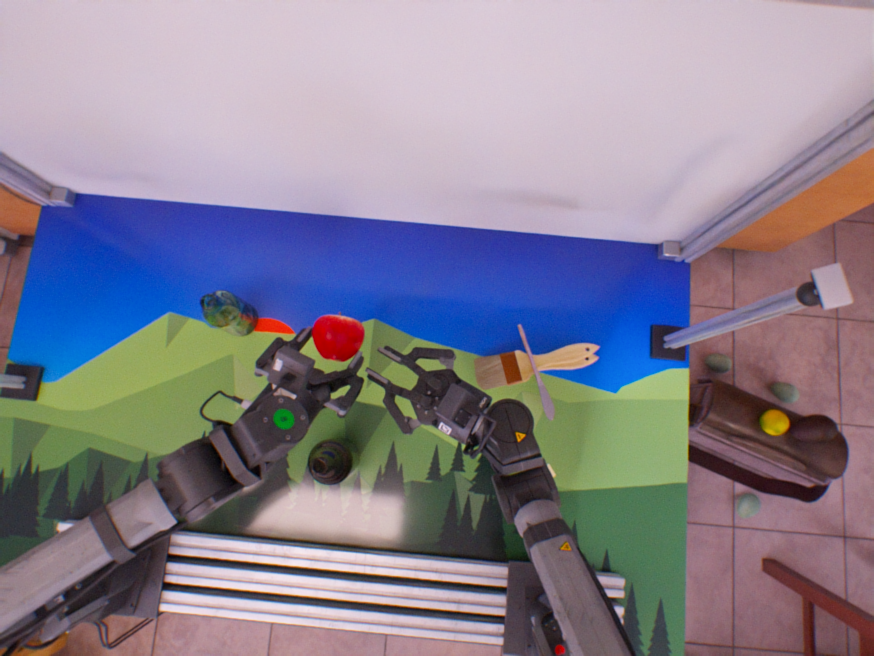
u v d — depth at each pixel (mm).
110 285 1002
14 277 1772
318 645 1585
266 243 1016
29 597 507
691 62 526
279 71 602
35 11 539
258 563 920
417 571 890
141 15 532
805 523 1648
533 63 550
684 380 975
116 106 706
